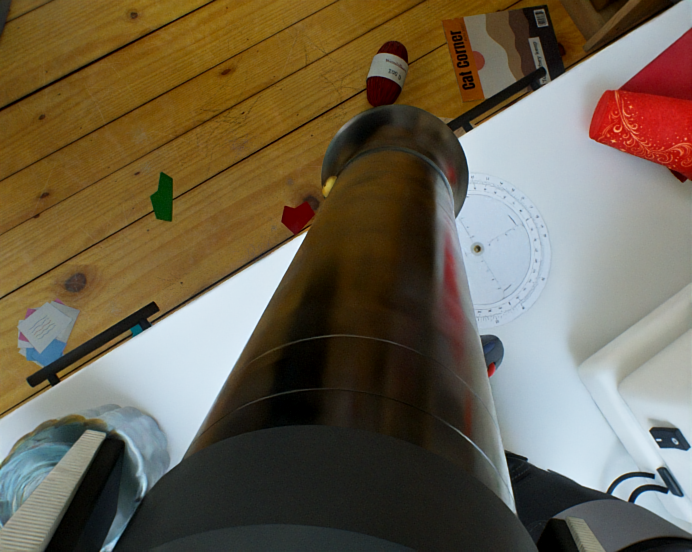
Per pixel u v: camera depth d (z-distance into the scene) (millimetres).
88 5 1351
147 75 1349
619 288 620
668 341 564
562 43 1507
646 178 641
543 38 1496
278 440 53
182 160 1336
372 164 174
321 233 122
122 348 545
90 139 1314
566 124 635
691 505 548
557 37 1507
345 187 157
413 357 72
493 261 600
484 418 72
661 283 628
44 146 1298
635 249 628
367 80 1376
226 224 1332
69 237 1282
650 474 558
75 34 1338
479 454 63
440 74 1450
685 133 580
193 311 557
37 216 1278
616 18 1372
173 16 1375
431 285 97
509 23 1488
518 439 585
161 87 1350
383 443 53
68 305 1264
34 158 1292
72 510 52
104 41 1345
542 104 634
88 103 1323
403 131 219
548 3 1516
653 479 568
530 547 54
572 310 610
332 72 1412
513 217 609
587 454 593
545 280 606
